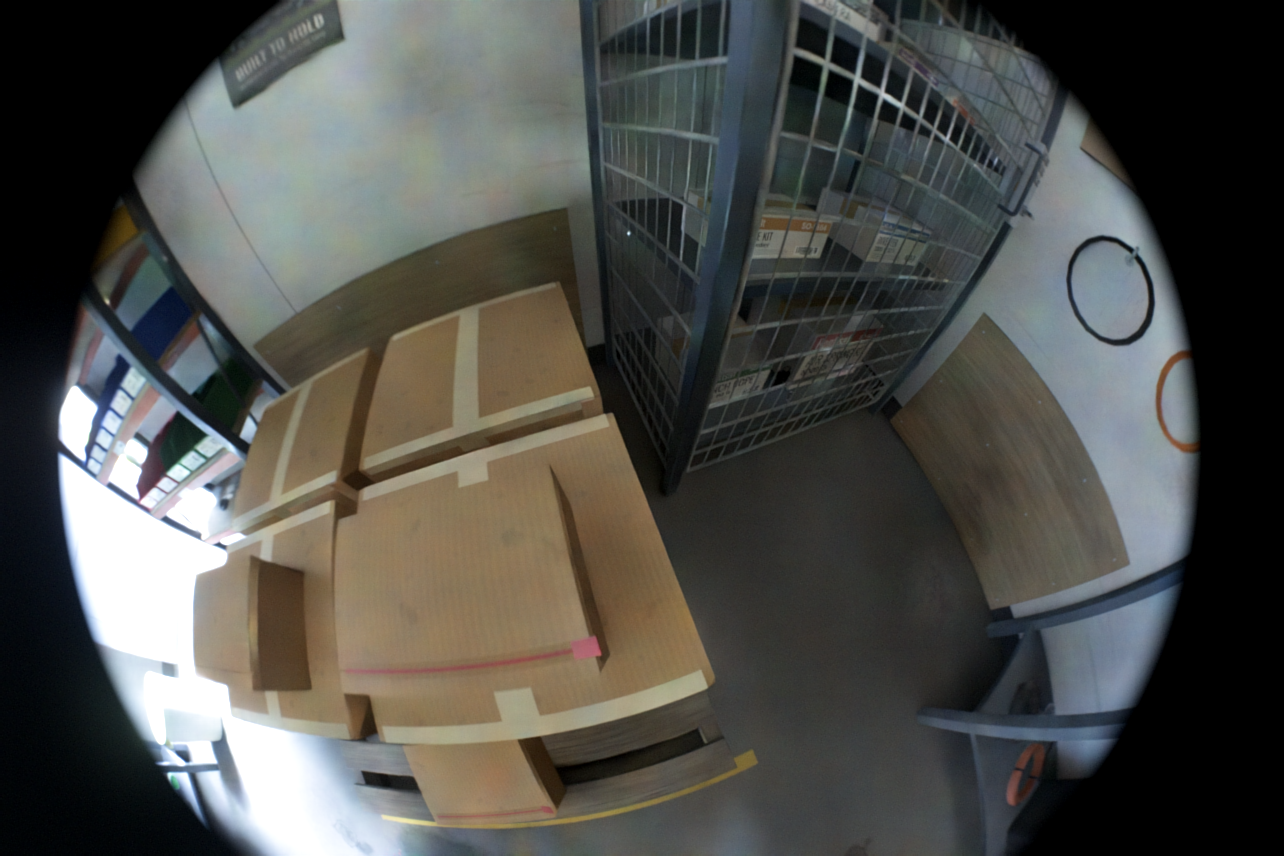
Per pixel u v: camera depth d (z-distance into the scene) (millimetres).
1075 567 272
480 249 657
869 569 762
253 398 512
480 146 447
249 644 164
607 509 397
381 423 477
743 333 846
